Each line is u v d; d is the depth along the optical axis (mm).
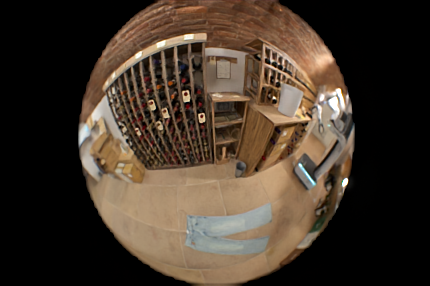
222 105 952
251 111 730
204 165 1204
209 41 471
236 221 590
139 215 429
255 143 741
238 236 446
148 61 366
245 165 953
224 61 645
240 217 622
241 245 346
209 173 1102
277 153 855
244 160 1027
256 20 179
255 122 696
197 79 746
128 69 255
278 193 747
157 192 794
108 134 561
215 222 596
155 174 1006
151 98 595
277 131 534
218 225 567
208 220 613
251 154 836
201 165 1197
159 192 802
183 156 1001
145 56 269
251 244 330
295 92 402
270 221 492
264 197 762
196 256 240
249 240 378
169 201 739
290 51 363
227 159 1161
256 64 717
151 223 426
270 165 1046
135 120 555
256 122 681
